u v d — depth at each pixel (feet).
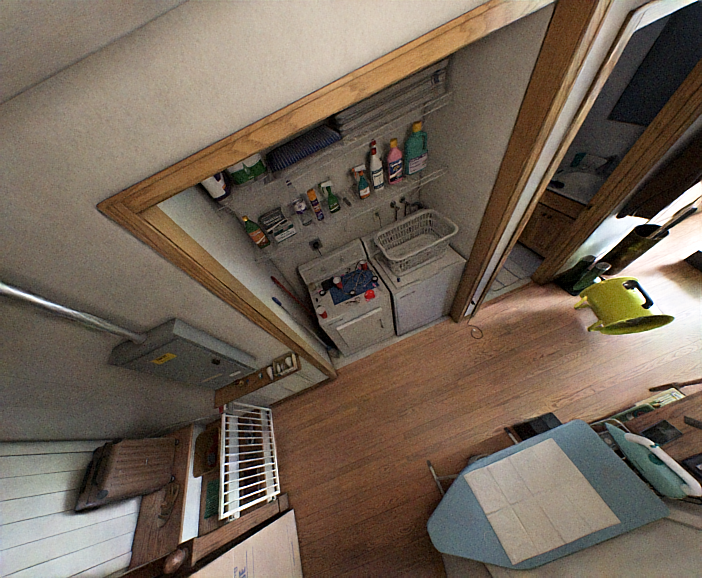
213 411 6.492
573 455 3.210
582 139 6.413
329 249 6.809
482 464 3.447
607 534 2.749
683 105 3.537
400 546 5.102
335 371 7.999
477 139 3.767
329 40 1.632
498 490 3.233
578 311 6.729
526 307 7.257
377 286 5.889
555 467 3.192
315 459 6.621
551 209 6.752
